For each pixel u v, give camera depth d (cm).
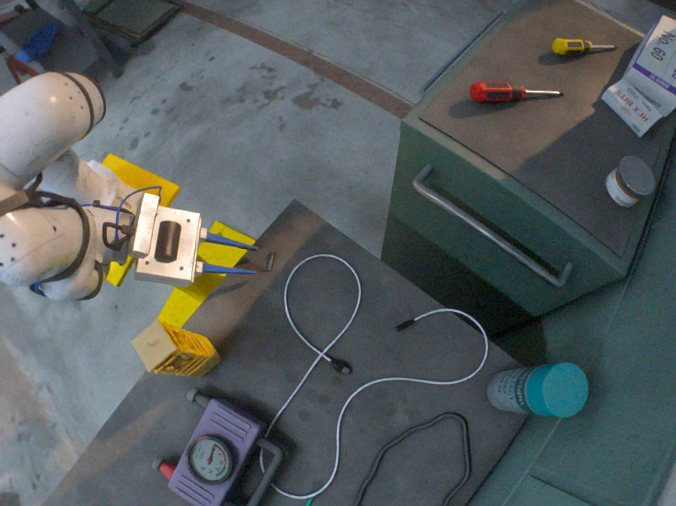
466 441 53.9
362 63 184.6
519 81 62.4
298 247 66.3
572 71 63.6
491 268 79.9
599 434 35.1
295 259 65.6
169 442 55.9
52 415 131.0
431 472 53.3
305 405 57.6
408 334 60.7
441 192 70.1
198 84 185.5
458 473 52.9
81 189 52.5
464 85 62.1
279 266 65.3
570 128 58.7
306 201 158.7
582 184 55.0
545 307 76.0
